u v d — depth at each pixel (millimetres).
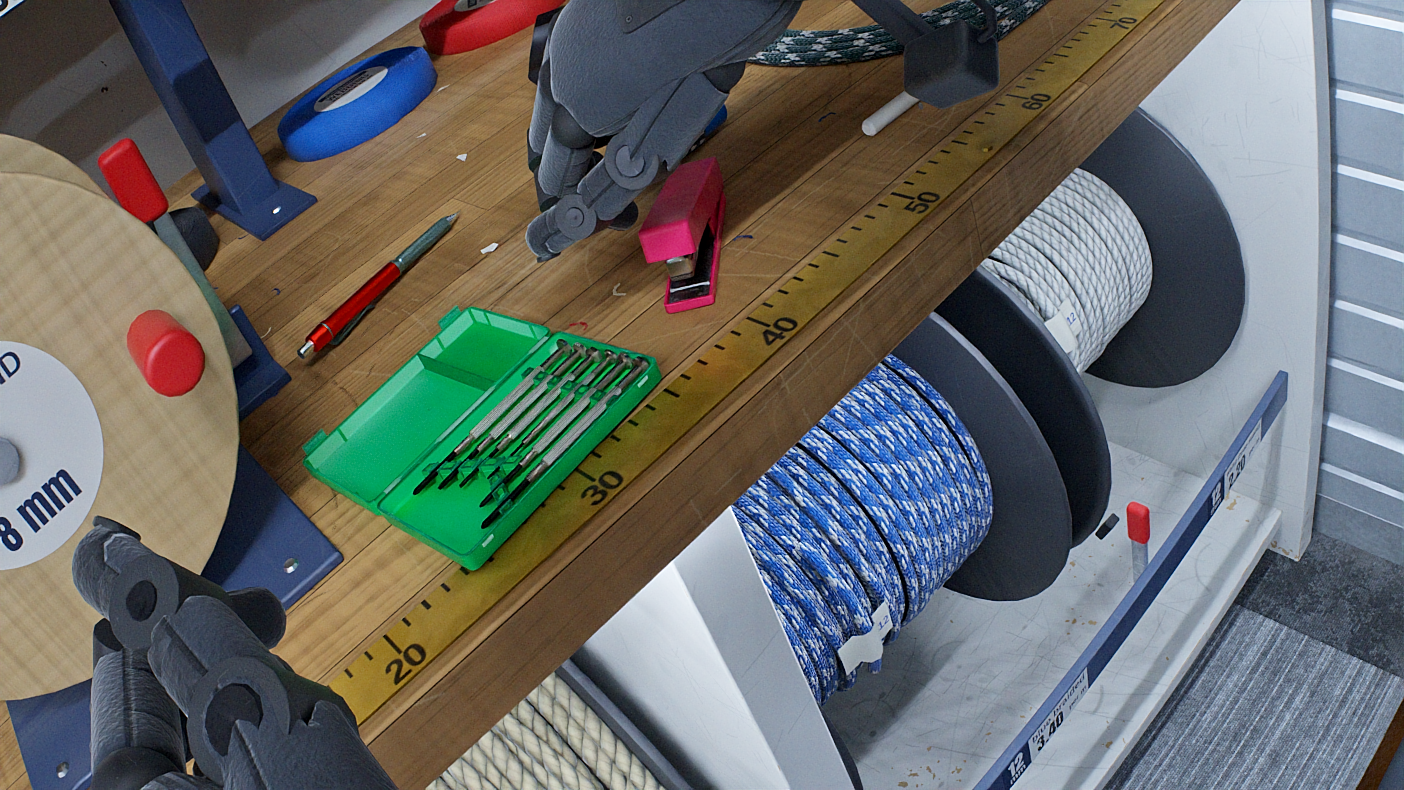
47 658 382
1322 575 1273
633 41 390
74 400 367
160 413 394
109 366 374
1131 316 1194
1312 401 1134
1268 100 949
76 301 358
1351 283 1065
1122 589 1275
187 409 402
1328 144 959
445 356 536
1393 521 1206
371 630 410
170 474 403
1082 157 565
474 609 400
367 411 515
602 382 466
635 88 396
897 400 963
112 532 194
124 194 487
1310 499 1251
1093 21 601
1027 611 1300
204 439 410
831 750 646
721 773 741
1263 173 1007
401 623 406
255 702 164
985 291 951
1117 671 1194
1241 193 1045
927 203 508
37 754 401
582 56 404
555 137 420
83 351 365
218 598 193
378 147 796
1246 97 967
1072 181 1152
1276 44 903
